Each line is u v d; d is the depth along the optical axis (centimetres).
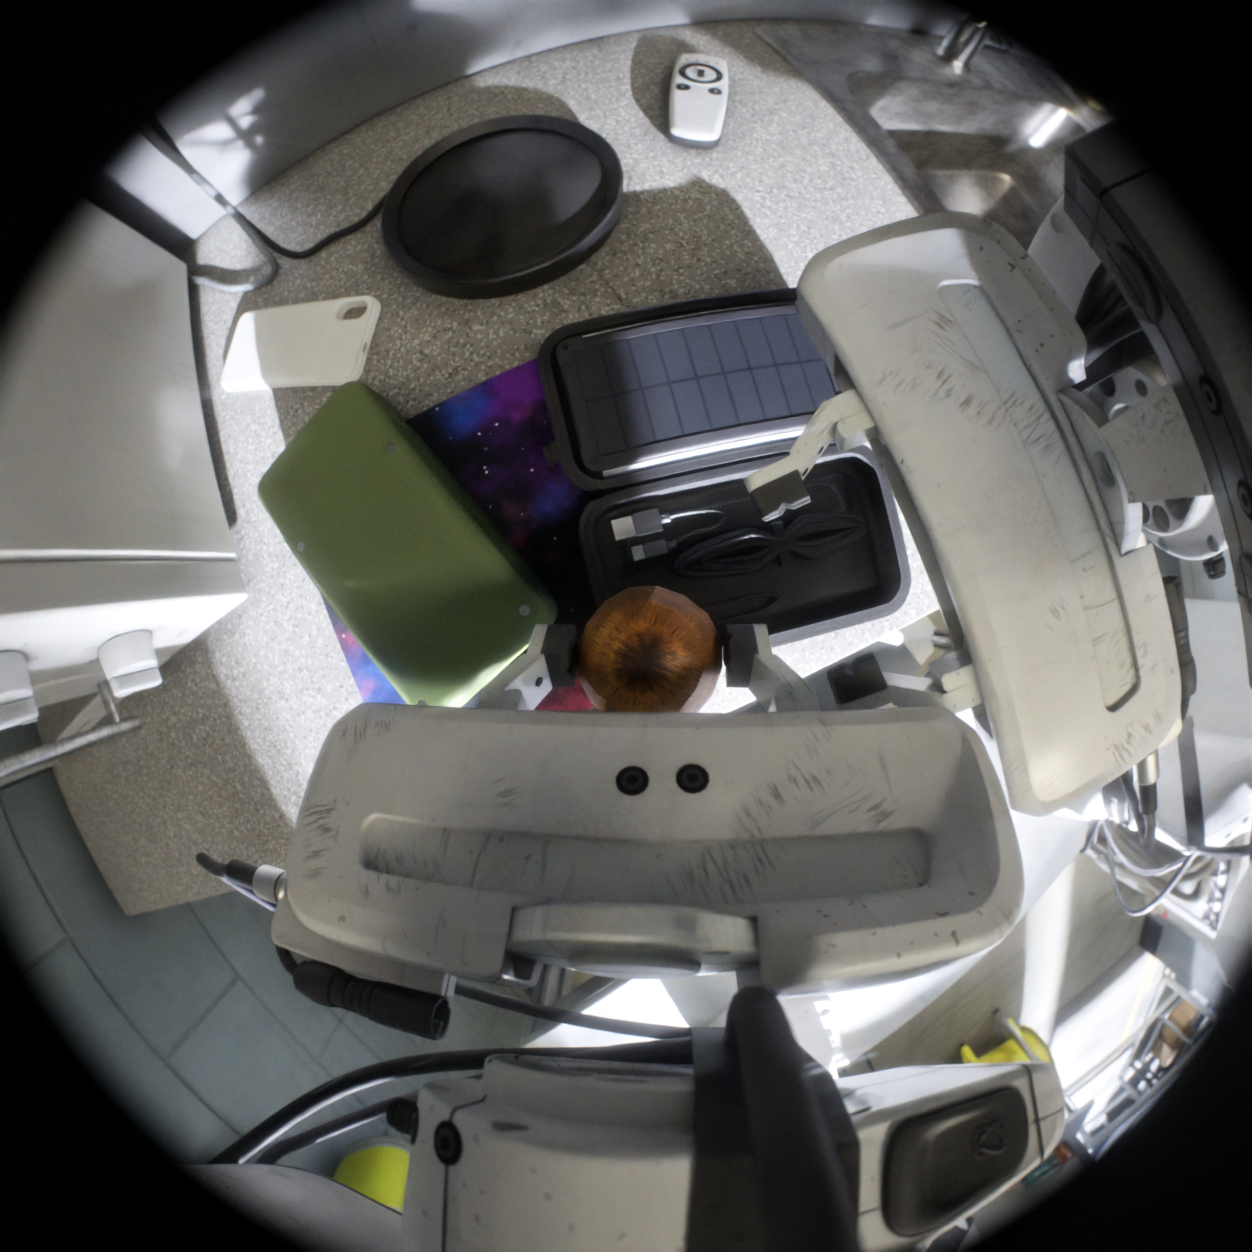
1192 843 19.9
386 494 23.6
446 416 28.0
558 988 55.9
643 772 11.7
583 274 27.3
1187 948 105.6
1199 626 72.4
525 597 24.4
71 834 31.3
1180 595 9.5
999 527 11.2
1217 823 18.4
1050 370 9.5
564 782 11.6
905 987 45.1
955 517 11.7
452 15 16.7
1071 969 142.2
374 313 26.7
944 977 45.2
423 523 23.8
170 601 20.5
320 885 9.4
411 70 21.0
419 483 23.5
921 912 7.9
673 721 12.9
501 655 24.7
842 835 10.2
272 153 22.1
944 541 12.0
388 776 11.8
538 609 24.5
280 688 30.3
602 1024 11.6
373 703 13.8
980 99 25.3
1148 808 10.6
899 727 12.1
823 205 26.5
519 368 27.7
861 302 11.6
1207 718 56.2
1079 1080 134.9
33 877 23.1
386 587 24.1
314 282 26.8
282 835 31.6
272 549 29.1
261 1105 34.2
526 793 11.4
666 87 24.8
